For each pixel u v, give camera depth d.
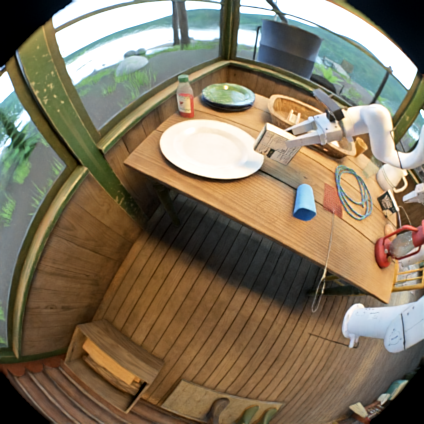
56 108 0.276
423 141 0.077
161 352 0.924
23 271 0.356
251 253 1.194
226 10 0.460
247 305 1.063
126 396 0.603
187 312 1.044
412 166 0.140
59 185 0.472
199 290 1.101
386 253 0.389
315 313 1.014
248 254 1.192
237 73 1.022
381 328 0.198
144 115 0.645
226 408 0.714
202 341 0.968
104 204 0.746
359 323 0.296
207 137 0.596
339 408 0.465
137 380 0.662
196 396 0.772
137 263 1.157
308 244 0.462
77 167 0.519
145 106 0.643
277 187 0.529
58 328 0.587
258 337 0.974
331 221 0.489
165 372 0.858
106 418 0.291
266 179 0.539
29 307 0.369
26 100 0.157
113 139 0.569
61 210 0.475
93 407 0.324
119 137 0.593
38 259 0.408
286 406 0.670
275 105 0.659
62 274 0.595
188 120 0.647
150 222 1.270
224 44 0.786
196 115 0.660
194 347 0.950
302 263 1.162
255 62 0.879
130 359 0.700
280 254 1.193
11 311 0.255
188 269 1.152
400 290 0.474
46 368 0.345
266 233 0.476
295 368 0.845
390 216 0.503
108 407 0.420
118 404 0.470
